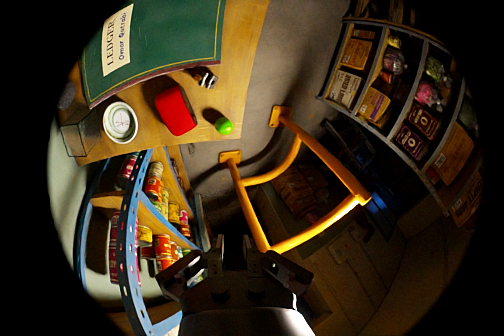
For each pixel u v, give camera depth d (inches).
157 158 19.98
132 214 6.94
